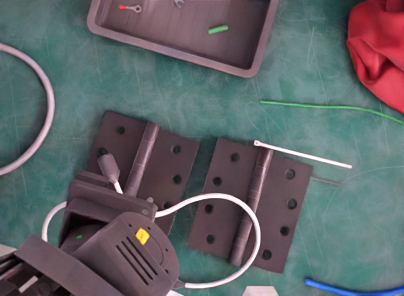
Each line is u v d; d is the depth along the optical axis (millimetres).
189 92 595
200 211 582
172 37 594
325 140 593
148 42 575
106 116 589
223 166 584
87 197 456
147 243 379
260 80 596
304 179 588
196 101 595
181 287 580
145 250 357
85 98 595
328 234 589
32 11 599
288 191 587
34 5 599
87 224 458
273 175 586
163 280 352
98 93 595
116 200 454
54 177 592
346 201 591
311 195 591
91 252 335
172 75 596
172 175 586
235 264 575
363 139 593
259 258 584
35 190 591
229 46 593
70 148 593
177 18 595
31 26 598
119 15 595
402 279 587
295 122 594
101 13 590
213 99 595
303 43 597
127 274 332
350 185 591
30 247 353
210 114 594
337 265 588
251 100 595
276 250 585
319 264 588
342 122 594
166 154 587
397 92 587
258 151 586
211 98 595
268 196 586
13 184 591
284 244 585
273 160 587
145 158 581
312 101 595
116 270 332
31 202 591
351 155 593
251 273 588
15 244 589
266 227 585
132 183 578
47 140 593
